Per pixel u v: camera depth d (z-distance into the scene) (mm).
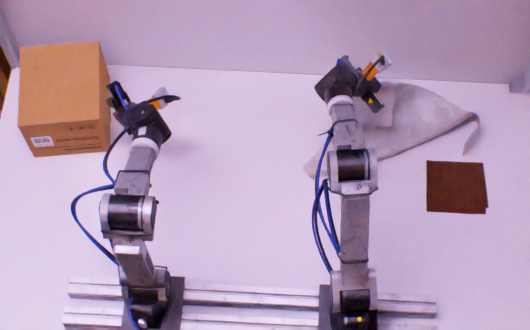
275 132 2083
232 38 2041
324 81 1771
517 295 1895
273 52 2084
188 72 2163
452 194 2003
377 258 1934
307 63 2119
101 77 2003
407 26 1960
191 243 1950
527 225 1972
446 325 1863
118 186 1488
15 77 2155
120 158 2050
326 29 1988
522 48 2011
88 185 2016
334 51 2066
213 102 2122
